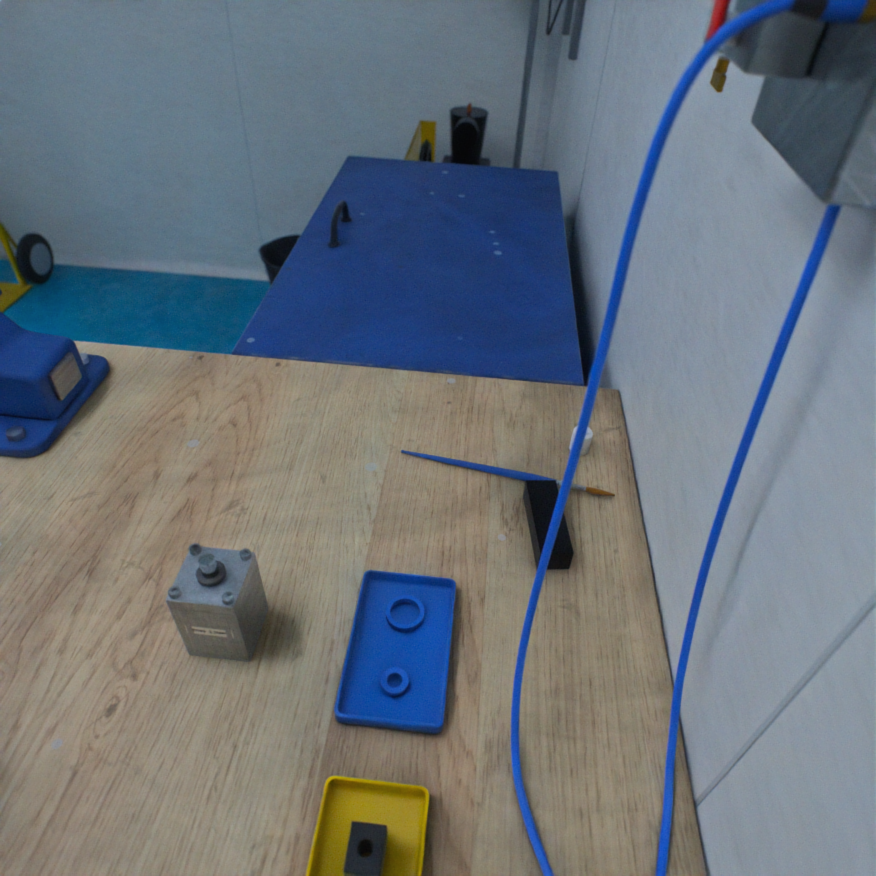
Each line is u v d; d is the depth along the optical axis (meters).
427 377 0.789
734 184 0.482
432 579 0.554
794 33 0.286
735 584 0.416
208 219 2.601
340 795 0.433
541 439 0.713
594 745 0.467
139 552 0.578
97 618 0.527
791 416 0.364
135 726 0.464
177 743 0.456
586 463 0.687
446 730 0.471
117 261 2.763
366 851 0.406
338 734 0.466
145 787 0.434
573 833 0.423
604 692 0.497
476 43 2.096
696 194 0.568
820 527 0.324
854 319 0.311
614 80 1.029
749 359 0.427
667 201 0.659
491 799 0.437
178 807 0.425
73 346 0.704
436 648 0.517
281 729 0.467
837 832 0.285
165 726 0.465
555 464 0.684
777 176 0.410
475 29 2.070
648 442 0.647
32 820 0.416
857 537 0.293
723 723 0.413
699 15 0.606
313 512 0.621
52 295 2.569
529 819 0.423
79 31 2.184
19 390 0.657
